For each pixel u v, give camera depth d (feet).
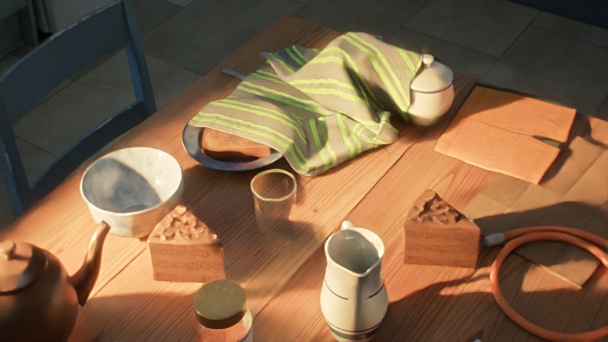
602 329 3.849
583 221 4.471
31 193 5.444
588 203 4.573
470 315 4.037
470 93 5.351
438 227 4.155
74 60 5.702
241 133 4.951
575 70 10.560
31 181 9.225
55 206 4.681
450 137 5.014
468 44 11.064
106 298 4.171
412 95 5.012
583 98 10.118
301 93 5.405
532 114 5.159
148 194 4.656
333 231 4.492
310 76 5.263
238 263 4.326
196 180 4.816
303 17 11.674
